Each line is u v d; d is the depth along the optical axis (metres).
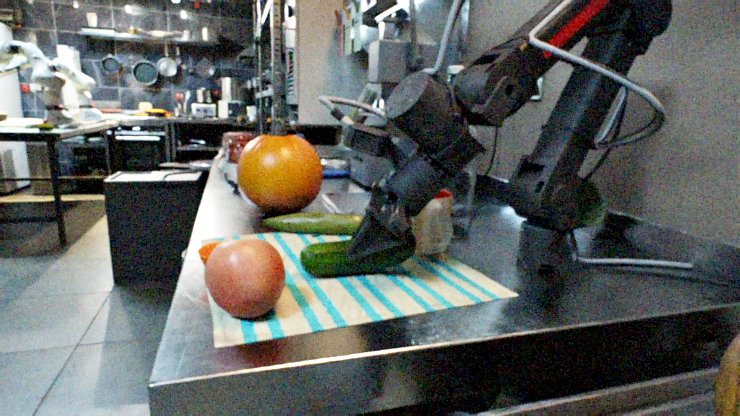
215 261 0.404
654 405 0.368
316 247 0.524
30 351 1.887
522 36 0.475
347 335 0.407
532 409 0.329
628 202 0.759
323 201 0.974
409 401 0.426
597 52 0.572
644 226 0.688
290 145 0.802
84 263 2.906
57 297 2.402
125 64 5.306
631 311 0.480
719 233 0.618
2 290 2.462
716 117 0.616
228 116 5.409
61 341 1.973
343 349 0.384
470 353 0.409
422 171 0.491
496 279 0.557
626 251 0.693
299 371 0.360
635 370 0.756
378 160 1.133
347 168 1.506
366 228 0.497
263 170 0.780
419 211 0.519
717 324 0.507
